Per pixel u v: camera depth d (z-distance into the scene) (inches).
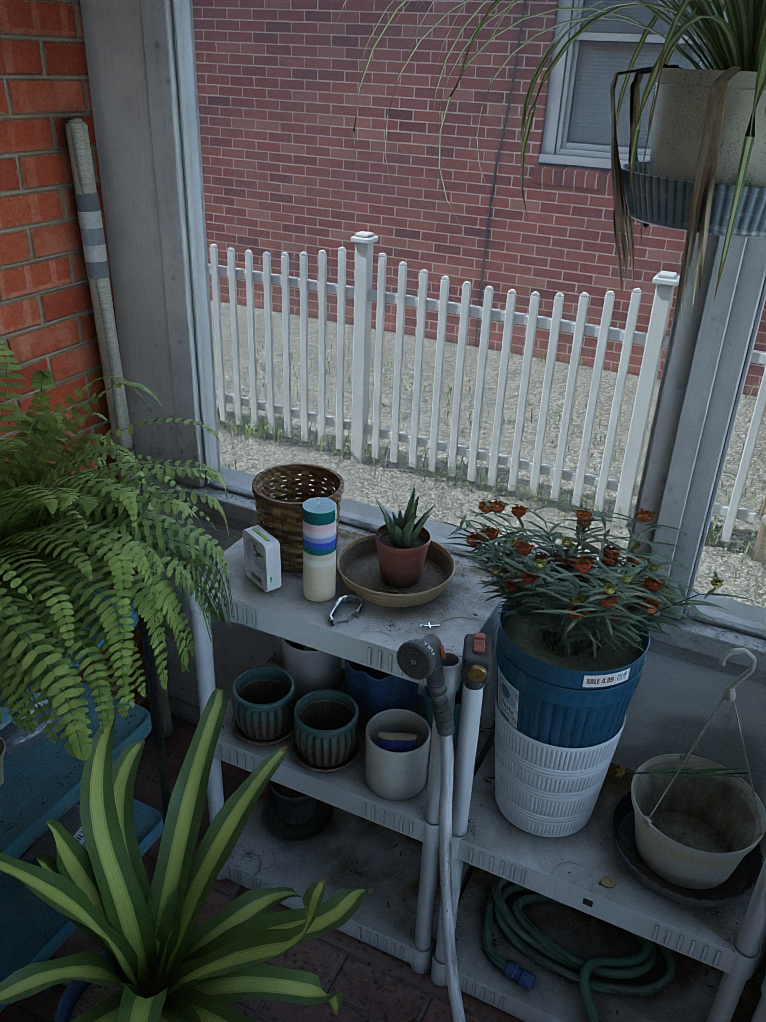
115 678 52.57
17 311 71.01
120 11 68.01
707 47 45.72
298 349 235.95
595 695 57.69
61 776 65.82
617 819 67.17
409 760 66.85
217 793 78.11
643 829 62.65
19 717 51.48
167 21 66.56
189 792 59.24
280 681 76.09
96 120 73.26
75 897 52.65
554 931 76.58
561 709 58.71
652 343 136.73
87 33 70.13
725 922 60.29
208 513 86.44
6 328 70.41
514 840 65.88
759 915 56.15
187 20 68.50
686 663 70.07
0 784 64.39
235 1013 52.17
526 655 58.11
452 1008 61.76
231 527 85.85
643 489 65.46
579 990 71.78
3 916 68.47
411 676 55.86
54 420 57.35
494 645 72.42
